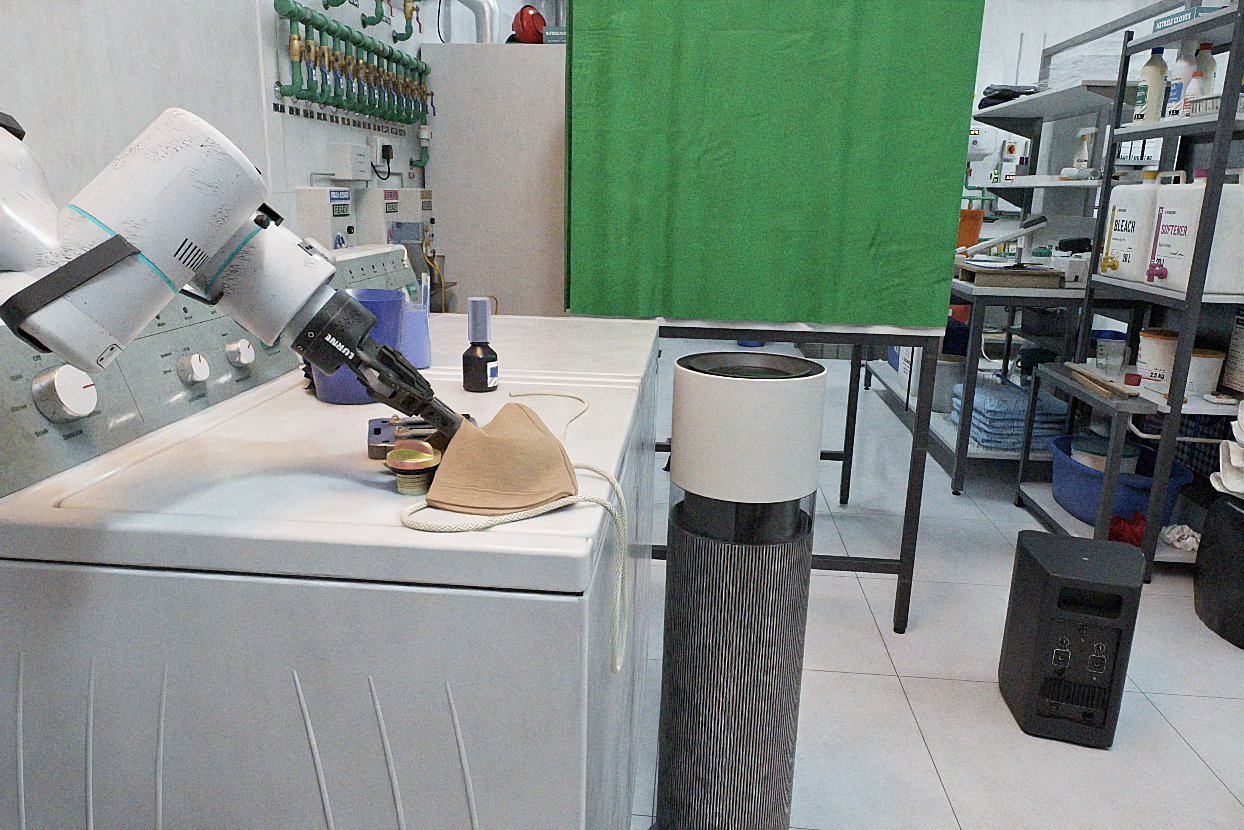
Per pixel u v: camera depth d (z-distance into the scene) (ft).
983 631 8.433
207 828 2.762
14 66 4.356
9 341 2.864
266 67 6.812
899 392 15.744
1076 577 6.414
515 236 10.788
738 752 4.711
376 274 6.061
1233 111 8.380
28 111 4.459
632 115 7.389
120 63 5.146
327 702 2.610
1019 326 18.019
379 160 8.966
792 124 7.268
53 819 2.810
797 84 7.188
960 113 7.102
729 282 7.585
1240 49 8.249
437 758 2.621
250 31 6.600
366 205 8.678
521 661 2.516
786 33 7.130
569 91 7.730
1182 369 8.994
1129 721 7.025
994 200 23.040
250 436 3.447
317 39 7.687
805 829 5.752
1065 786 6.229
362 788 2.672
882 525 11.091
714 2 7.115
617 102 7.347
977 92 21.289
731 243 7.504
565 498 2.709
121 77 5.160
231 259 2.571
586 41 7.307
